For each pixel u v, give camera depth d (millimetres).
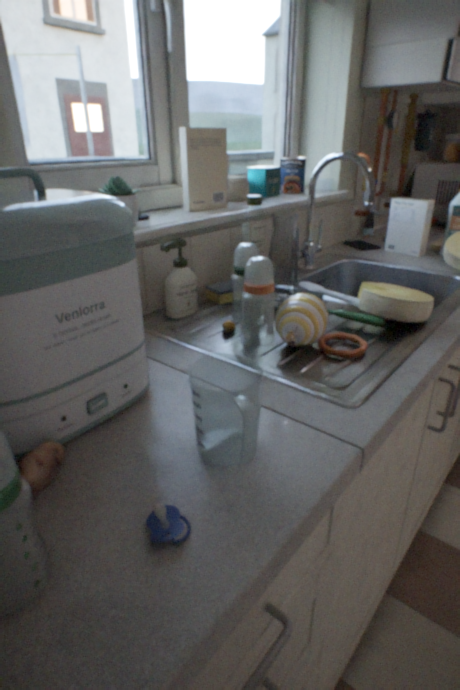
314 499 481
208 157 1108
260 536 437
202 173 1112
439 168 1886
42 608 372
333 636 815
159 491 494
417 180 1960
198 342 852
